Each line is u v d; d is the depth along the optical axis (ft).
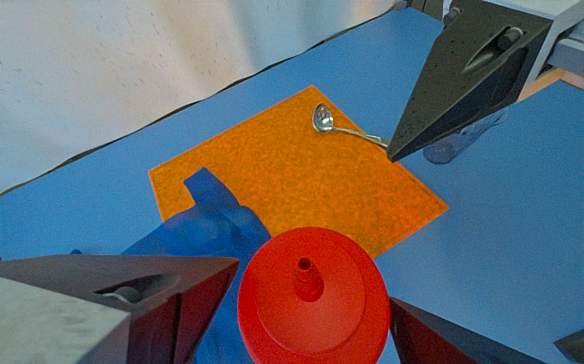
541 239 1.051
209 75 1.743
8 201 1.603
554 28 0.254
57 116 1.471
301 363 0.232
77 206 1.501
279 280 0.251
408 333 0.234
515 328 0.913
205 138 1.642
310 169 1.384
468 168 1.265
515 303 0.951
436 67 0.322
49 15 1.145
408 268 1.067
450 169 1.276
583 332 0.196
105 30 1.289
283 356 0.237
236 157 1.505
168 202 1.407
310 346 0.212
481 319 0.941
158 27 1.369
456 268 1.041
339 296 0.234
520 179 1.197
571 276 0.970
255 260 0.305
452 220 1.144
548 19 0.249
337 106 1.620
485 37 0.288
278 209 1.286
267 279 0.253
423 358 0.200
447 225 1.136
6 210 1.566
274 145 1.511
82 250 1.340
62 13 1.165
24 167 1.597
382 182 1.280
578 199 1.112
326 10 1.844
